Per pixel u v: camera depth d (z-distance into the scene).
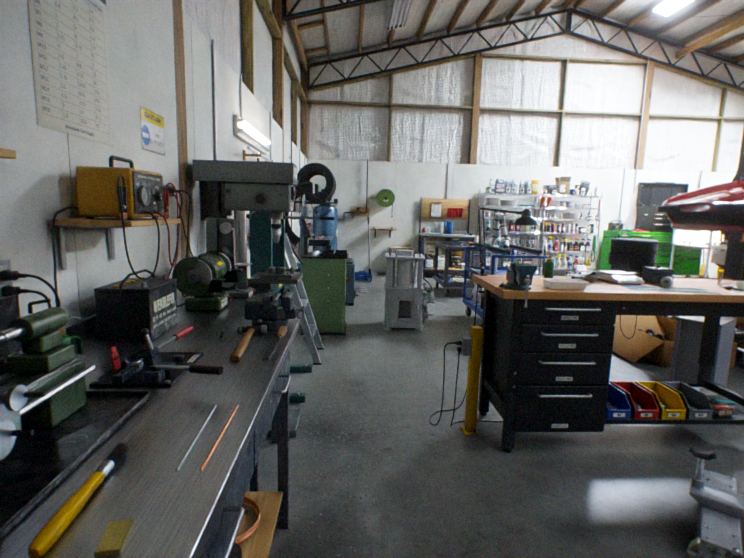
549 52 9.490
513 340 2.489
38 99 1.311
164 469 0.781
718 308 2.532
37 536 0.587
